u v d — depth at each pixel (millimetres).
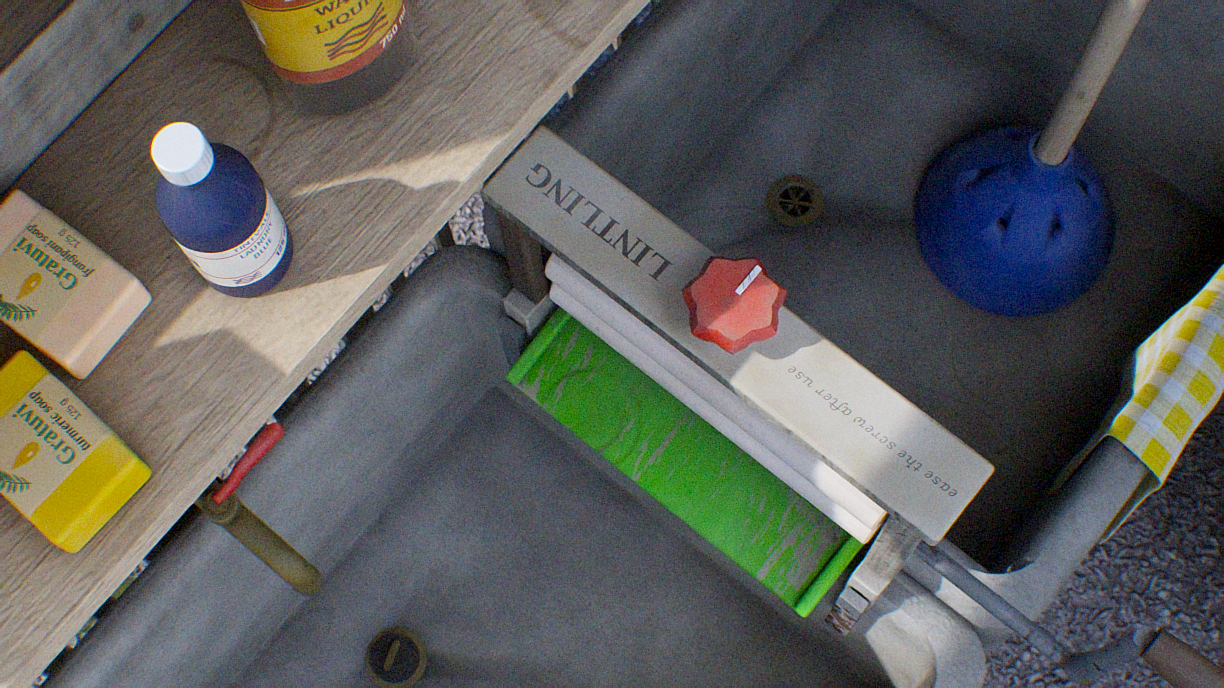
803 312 1740
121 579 839
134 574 2126
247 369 852
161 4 896
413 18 908
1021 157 1605
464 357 1570
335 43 817
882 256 1756
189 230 779
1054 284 1693
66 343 827
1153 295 1735
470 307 1477
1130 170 1778
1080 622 2076
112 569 824
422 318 1422
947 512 1101
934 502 1103
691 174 1789
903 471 1110
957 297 1740
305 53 818
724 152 1796
